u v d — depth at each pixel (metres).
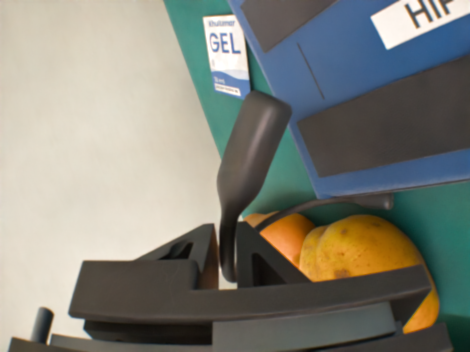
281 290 0.068
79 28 0.392
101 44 0.410
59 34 0.378
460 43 0.101
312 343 0.060
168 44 0.461
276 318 0.066
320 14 0.158
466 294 0.172
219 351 0.061
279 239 0.260
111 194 0.426
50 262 0.381
